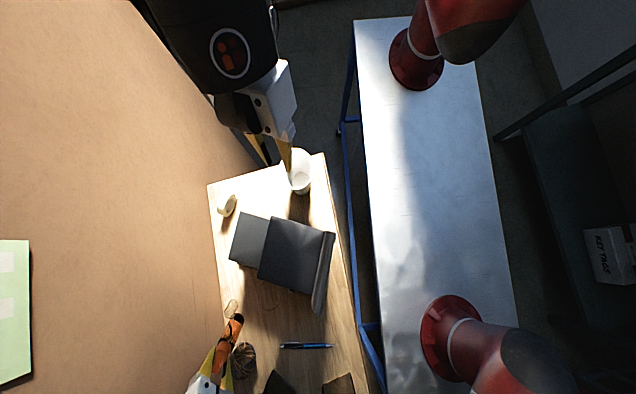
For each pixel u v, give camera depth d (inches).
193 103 23.04
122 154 12.81
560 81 59.16
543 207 58.90
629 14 45.43
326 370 20.18
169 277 14.74
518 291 55.98
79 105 10.80
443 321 23.90
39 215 8.43
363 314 54.71
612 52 48.78
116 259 11.22
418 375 24.73
